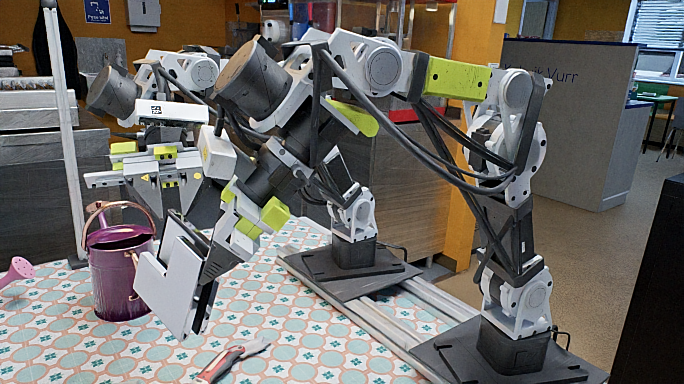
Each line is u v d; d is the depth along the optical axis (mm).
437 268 2804
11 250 1779
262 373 772
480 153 532
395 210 2438
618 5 7412
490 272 703
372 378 774
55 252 1875
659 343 1650
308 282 1040
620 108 3635
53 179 1798
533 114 553
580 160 3944
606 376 738
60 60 951
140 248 870
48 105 1737
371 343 862
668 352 1631
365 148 2249
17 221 1764
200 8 4537
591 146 3855
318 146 468
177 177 632
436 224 2686
